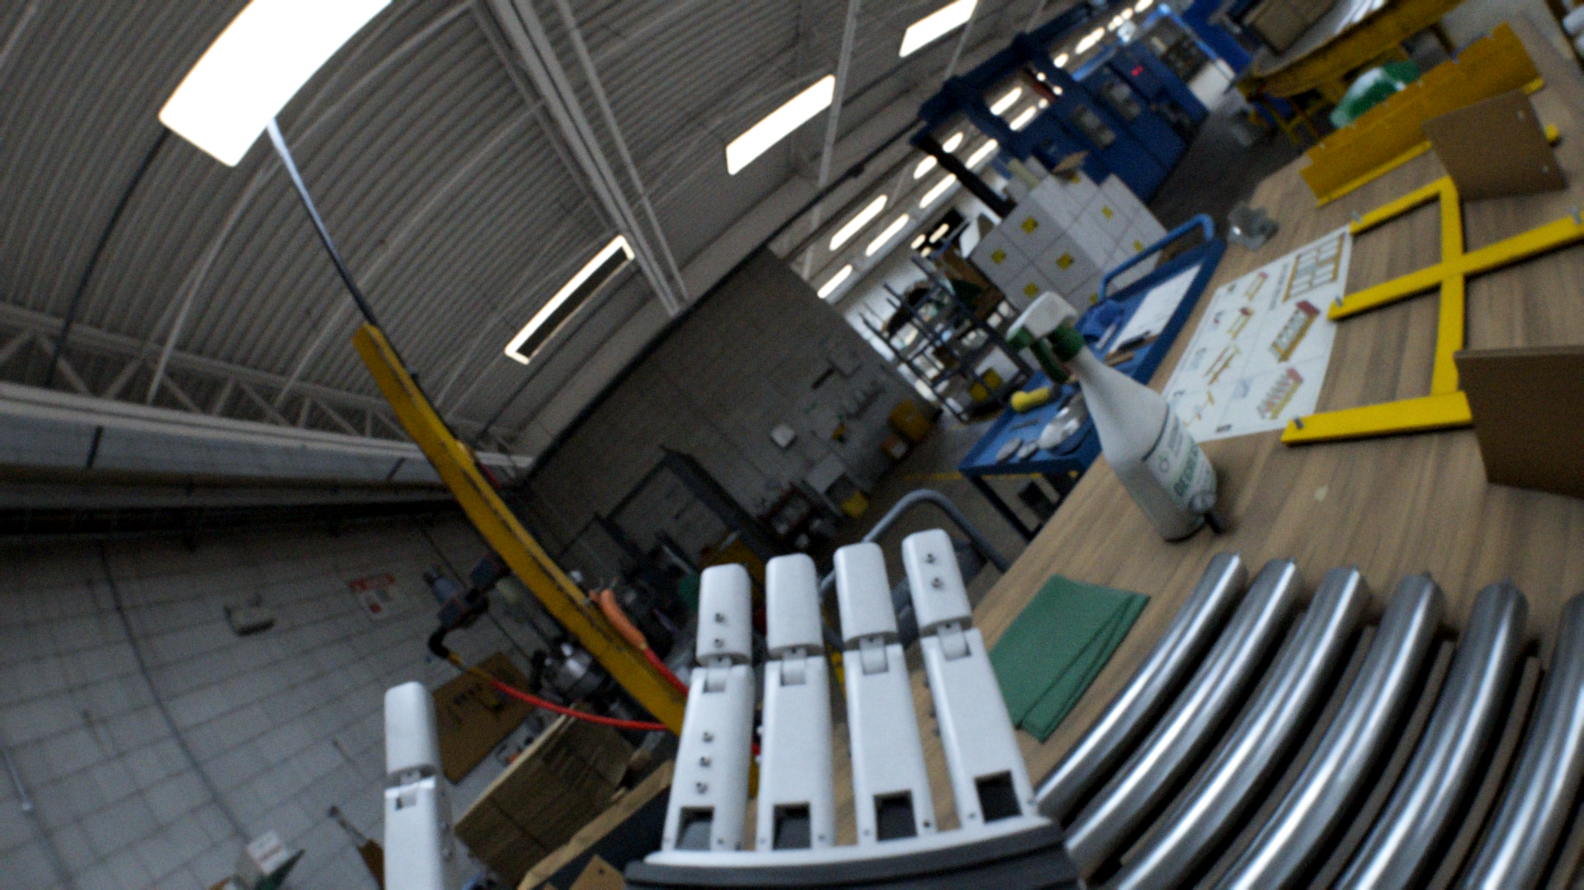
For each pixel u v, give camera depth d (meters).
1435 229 0.221
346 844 1.540
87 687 0.672
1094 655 0.386
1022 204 3.286
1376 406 0.237
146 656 1.115
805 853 0.068
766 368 7.987
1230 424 0.438
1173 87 6.649
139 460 1.619
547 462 7.736
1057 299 0.426
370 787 1.982
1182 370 0.619
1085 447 0.806
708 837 0.081
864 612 0.123
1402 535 0.174
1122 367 0.977
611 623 0.759
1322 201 0.468
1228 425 0.441
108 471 1.173
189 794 0.920
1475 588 0.104
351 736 2.144
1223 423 0.452
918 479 5.626
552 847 0.921
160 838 0.628
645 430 7.840
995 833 0.063
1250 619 0.229
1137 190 5.939
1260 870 0.112
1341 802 0.104
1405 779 0.080
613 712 3.345
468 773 2.761
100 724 0.652
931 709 0.104
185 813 0.834
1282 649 0.208
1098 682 0.363
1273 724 0.166
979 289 10.164
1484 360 0.098
